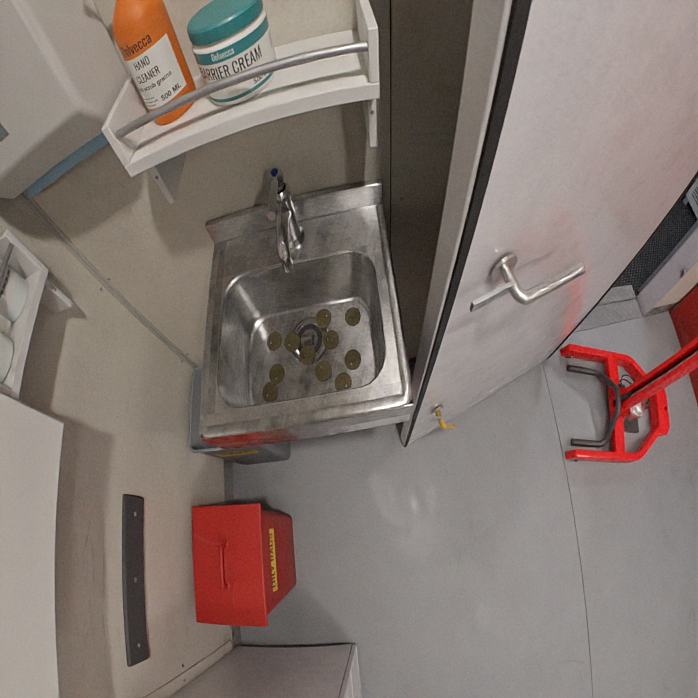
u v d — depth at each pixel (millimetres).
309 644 1119
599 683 915
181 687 689
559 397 1373
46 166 308
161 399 911
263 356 701
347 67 343
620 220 490
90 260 611
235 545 866
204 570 842
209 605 806
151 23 247
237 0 276
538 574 1133
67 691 338
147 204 547
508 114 216
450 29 392
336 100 337
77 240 551
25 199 406
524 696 962
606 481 1217
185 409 1053
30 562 263
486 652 1053
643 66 203
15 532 250
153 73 285
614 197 403
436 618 1124
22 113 217
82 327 591
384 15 373
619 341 1432
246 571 840
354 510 1295
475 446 1341
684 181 491
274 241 646
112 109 291
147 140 342
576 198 359
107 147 422
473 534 1222
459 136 258
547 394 1384
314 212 647
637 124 275
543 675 981
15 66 177
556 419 1341
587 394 1362
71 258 557
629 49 185
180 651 739
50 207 458
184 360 1079
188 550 920
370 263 616
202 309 877
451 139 560
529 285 529
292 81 342
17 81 189
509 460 1306
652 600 988
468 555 1196
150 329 881
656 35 175
